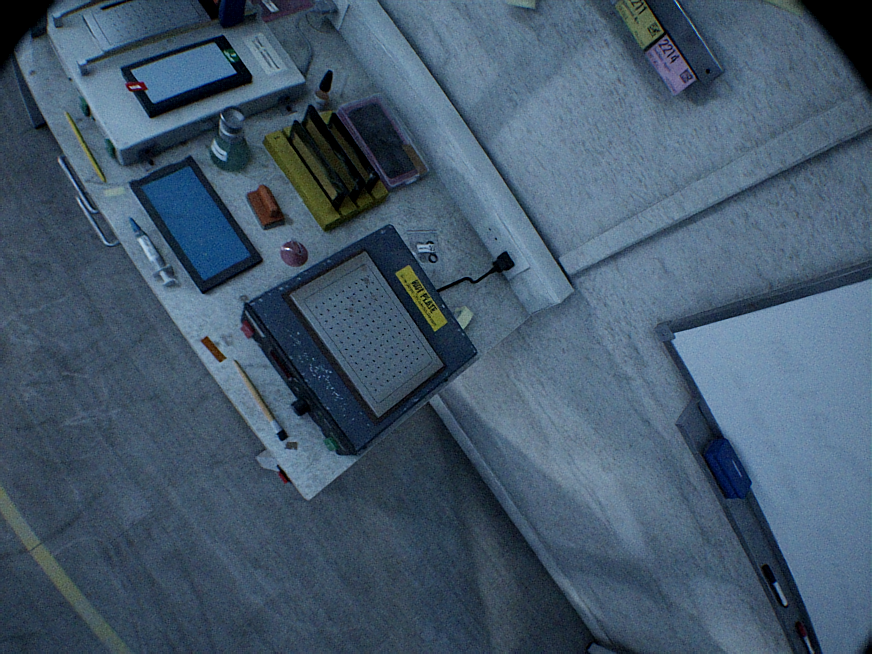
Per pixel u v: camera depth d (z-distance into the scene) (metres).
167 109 0.627
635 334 0.838
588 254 0.795
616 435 1.035
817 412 0.631
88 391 1.203
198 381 1.338
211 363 0.649
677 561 1.125
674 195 0.626
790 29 0.415
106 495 1.179
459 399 1.499
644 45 0.525
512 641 1.630
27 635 1.019
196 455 1.300
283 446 0.672
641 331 0.824
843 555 0.712
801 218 0.528
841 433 0.616
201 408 1.329
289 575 1.351
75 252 1.241
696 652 1.300
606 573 1.439
